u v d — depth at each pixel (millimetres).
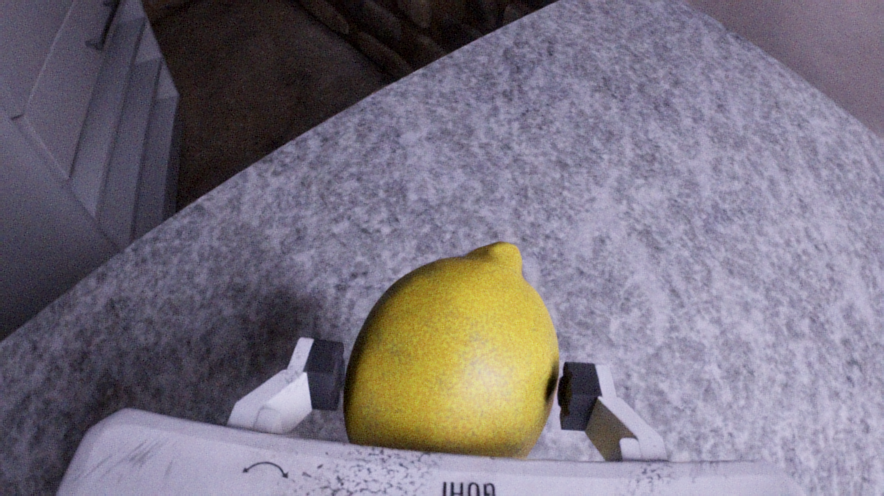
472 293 173
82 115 839
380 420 166
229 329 409
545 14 648
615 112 552
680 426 376
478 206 479
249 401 148
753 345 411
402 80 569
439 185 491
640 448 145
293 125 1633
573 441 370
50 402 365
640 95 569
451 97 555
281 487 119
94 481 110
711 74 600
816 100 593
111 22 900
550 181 497
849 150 547
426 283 179
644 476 128
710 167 516
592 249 458
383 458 129
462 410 161
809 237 473
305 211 472
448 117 539
